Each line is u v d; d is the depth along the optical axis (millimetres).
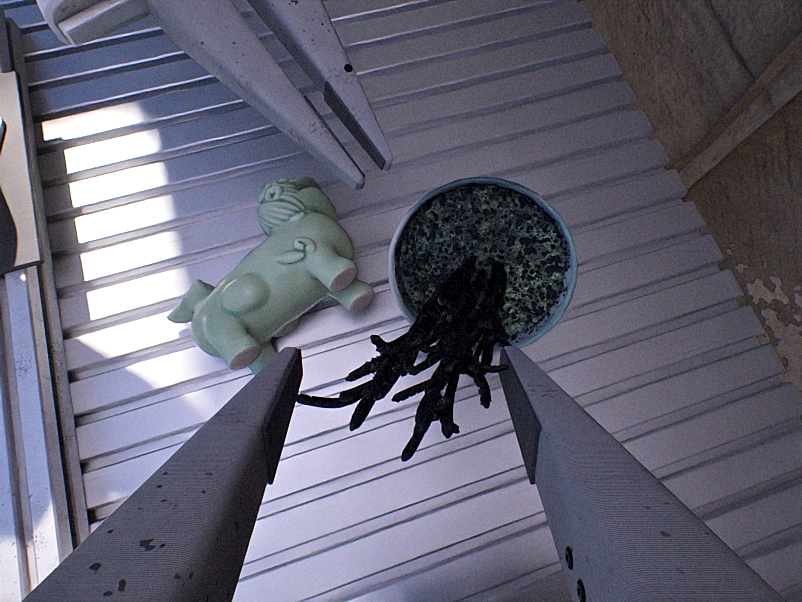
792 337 658
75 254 449
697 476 404
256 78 216
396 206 478
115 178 460
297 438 399
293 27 222
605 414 416
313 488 400
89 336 416
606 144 500
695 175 631
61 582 74
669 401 422
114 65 498
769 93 509
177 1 212
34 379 364
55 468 353
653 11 627
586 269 468
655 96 658
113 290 429
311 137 219
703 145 591
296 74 504
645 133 505
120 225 447
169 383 407
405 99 511
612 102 512
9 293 383
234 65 215
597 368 427
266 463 118
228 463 101
